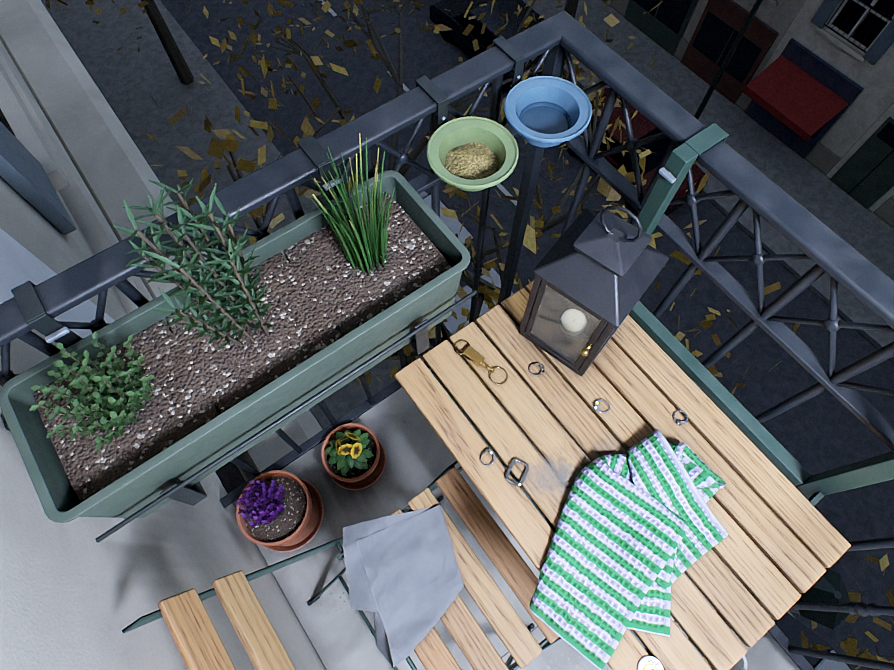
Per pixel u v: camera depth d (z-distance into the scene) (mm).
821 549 737
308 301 663
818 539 742
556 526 747
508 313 885
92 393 557
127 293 639
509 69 732
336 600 1364
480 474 774
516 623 950
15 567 544
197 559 991
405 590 959
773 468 780
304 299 664
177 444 567
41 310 568
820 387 731
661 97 703
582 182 913
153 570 809
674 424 805
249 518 1201
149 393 611
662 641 691
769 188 645
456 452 787
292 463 1501
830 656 1100
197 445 599
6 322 567
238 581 747
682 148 664
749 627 698
